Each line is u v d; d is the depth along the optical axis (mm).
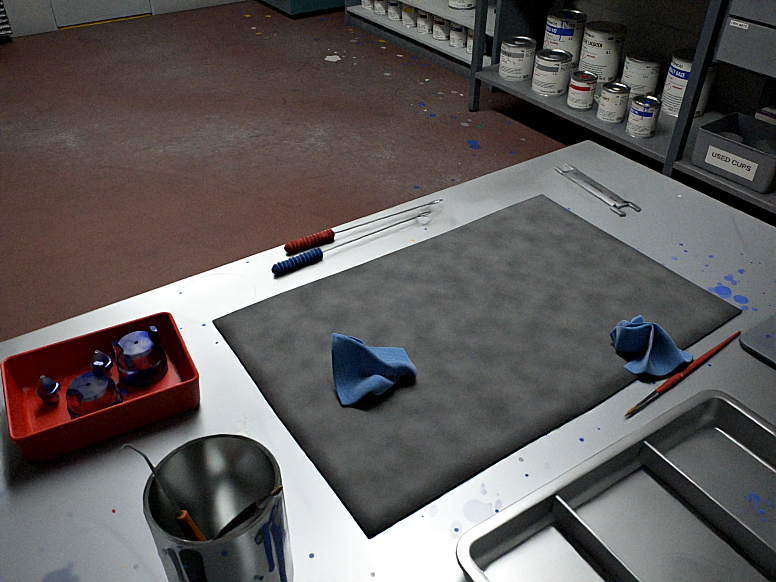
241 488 439
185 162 2884
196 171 2820
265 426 547
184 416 554
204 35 4284
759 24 2079
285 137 3090
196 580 372
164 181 2749
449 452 524
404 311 661
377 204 2613
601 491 496
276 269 705
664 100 2829
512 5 3313
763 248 759
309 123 3215
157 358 574
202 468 421
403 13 4030
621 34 2986
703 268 727
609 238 768
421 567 450
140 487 499
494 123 3230
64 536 467
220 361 607
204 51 4038
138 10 4567
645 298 680
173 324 593
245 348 617
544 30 3523
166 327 614
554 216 806
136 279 2215
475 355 612
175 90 3538
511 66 3087
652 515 480
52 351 573
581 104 2830
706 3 2801
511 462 520
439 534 470
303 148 3000
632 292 688
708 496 468
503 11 3299
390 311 661
